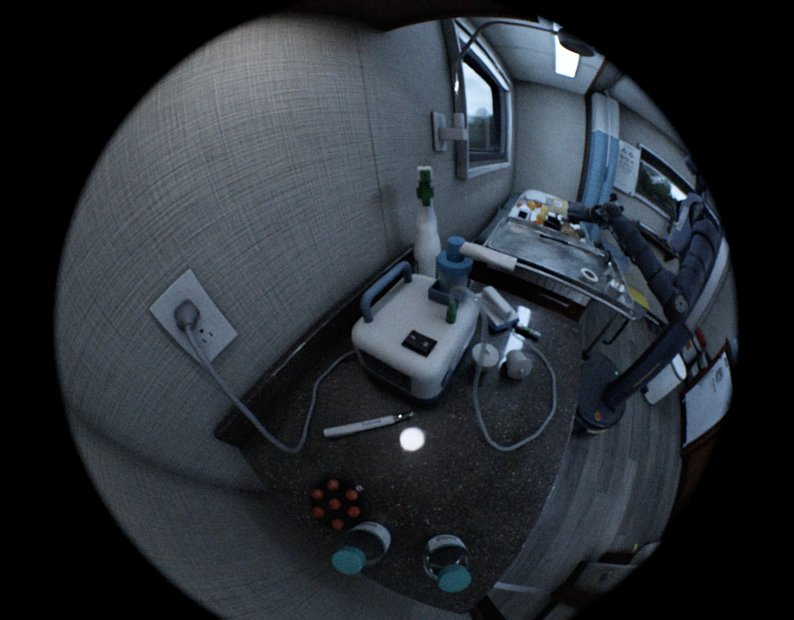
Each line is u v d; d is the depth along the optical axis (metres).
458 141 0.476
